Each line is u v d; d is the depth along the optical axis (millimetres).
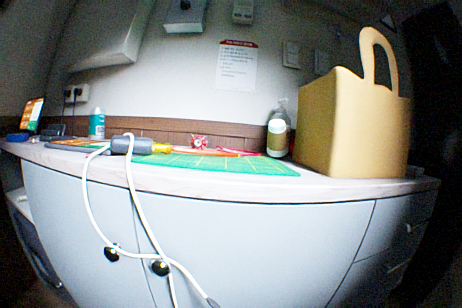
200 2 479
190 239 229
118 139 276
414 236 290
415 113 675
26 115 331
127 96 570
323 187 233
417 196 266
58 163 198
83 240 218
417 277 371
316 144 360
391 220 261
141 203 219
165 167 258
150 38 549
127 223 220
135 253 227
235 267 240
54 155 200
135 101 575
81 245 219
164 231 226
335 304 283
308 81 612
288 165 394
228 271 240
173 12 477
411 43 557
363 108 282
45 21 283
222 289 245
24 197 266
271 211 233
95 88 551
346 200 240
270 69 598
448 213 332
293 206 234
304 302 268
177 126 594
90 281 230
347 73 271
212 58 580
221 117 605
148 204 220
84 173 191
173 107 589
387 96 281
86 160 202
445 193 388
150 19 536
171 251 230
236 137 618
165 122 589
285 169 320
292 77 607
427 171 553
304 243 244
